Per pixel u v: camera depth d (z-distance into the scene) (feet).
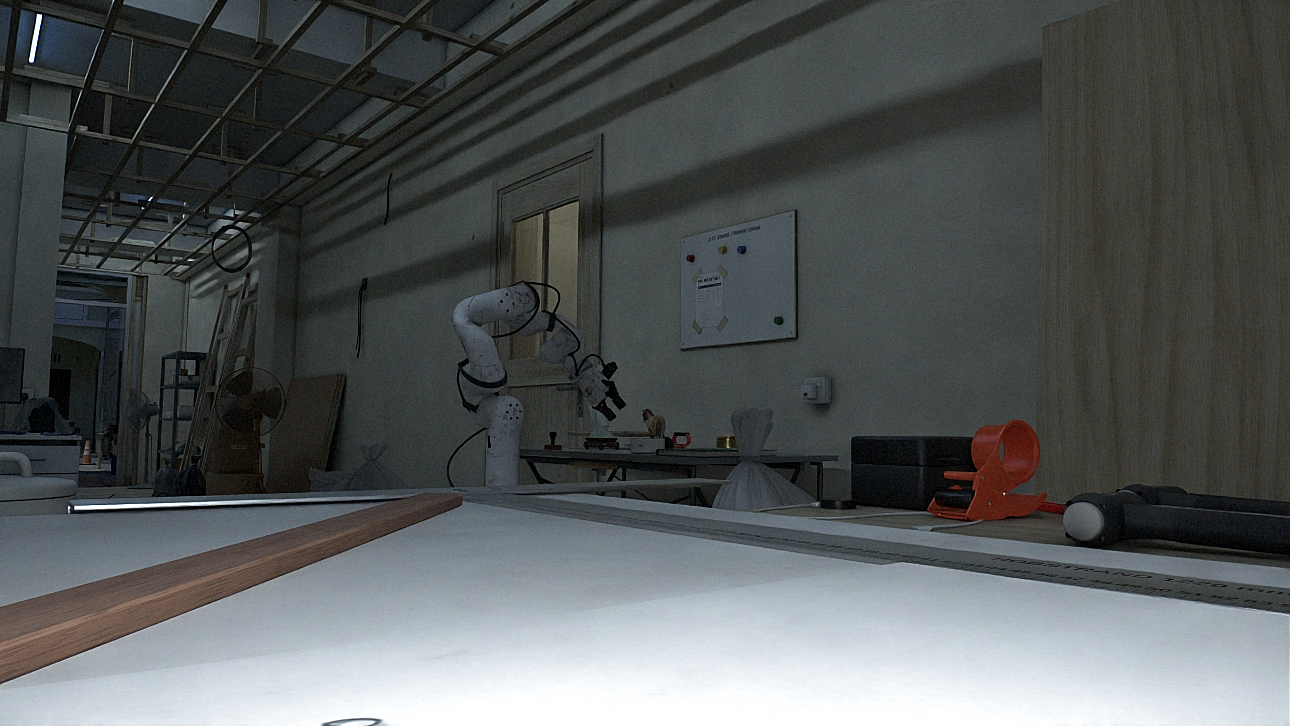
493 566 1.140
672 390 11.220
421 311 17.466
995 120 7.876
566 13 12.342
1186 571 1.122
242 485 19.513
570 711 0.498
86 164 21.101
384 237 19.275
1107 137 6.255
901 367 8.522
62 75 14.819
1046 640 0.672
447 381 16.347
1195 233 5.675
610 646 0.650
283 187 21.498
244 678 0.549
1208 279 5.567
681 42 11.506
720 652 0.635
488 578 1.048
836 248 9.250
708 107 11.003
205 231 31.321
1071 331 6.235
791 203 9.795
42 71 14.625
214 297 32.353
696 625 0.723
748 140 10.399
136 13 12.818
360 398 19.822
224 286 30.716
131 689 0.519
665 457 8.049
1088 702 0.515
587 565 1.158
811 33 9.705
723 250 10.503
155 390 35.975
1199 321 5.569
